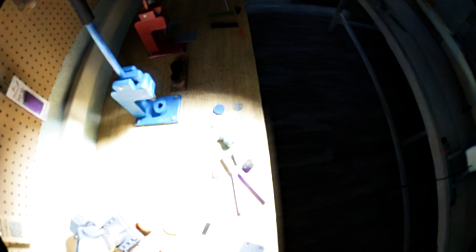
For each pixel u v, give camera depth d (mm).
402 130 1507
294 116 1580
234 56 748
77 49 491
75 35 440
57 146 400
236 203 542
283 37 1938
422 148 1419
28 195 230
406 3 1255
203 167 584
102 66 668
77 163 458
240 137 618
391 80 1744
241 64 732
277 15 2096
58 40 362
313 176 1387
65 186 381
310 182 1370
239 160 592
